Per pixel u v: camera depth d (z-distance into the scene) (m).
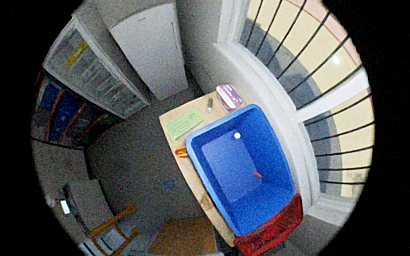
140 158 1.439
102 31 0.354
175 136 0.581
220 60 0.725
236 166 0.591
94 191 0.919
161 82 1.275
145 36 0.578
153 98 1.725
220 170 0.585
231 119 0.392
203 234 0.714
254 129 0.475
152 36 0.617
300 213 0.260
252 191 0.529
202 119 0.609
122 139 1.513
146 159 1.439
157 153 1.471
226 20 0.423
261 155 0.489
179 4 0.580
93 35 0.245
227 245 0.961
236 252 0.704
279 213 0.282
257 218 0.299
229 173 0.580
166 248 0.480
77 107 0.658
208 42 0.707
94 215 0.561
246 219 0.330
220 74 0.856
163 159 1.449
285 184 0.343
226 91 0.600
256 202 0.413
